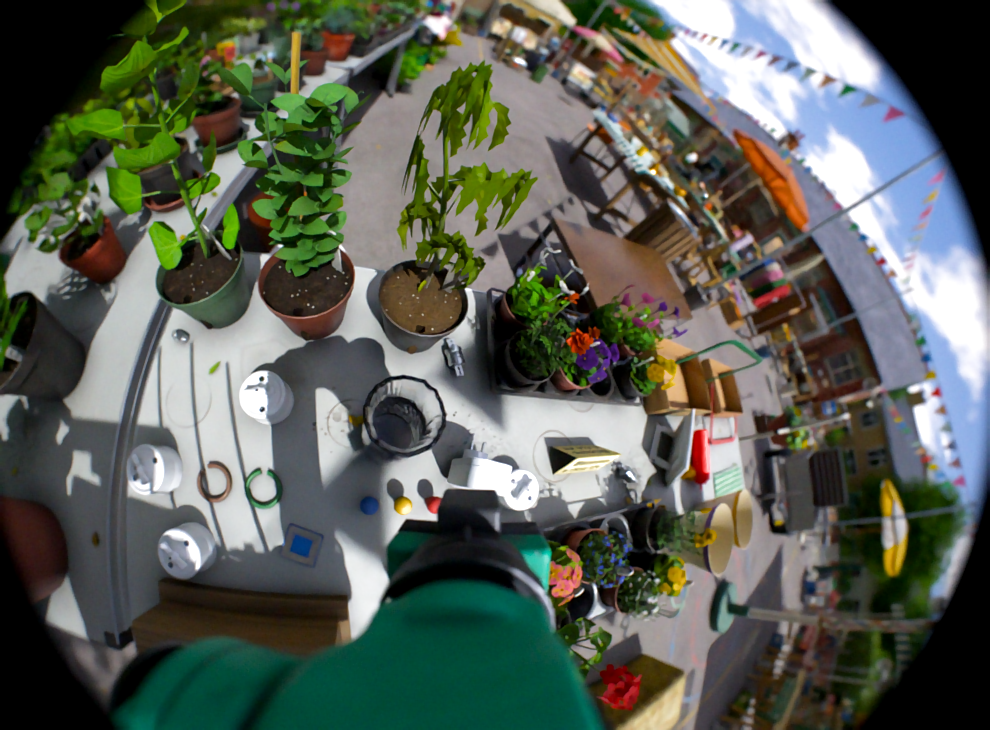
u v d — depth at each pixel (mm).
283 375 342
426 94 2094
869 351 3731
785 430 954
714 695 1291
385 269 1246
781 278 2959
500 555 90
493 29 5286
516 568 85
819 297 5033
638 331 548
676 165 2912
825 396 5146
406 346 404
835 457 2272
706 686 1284
